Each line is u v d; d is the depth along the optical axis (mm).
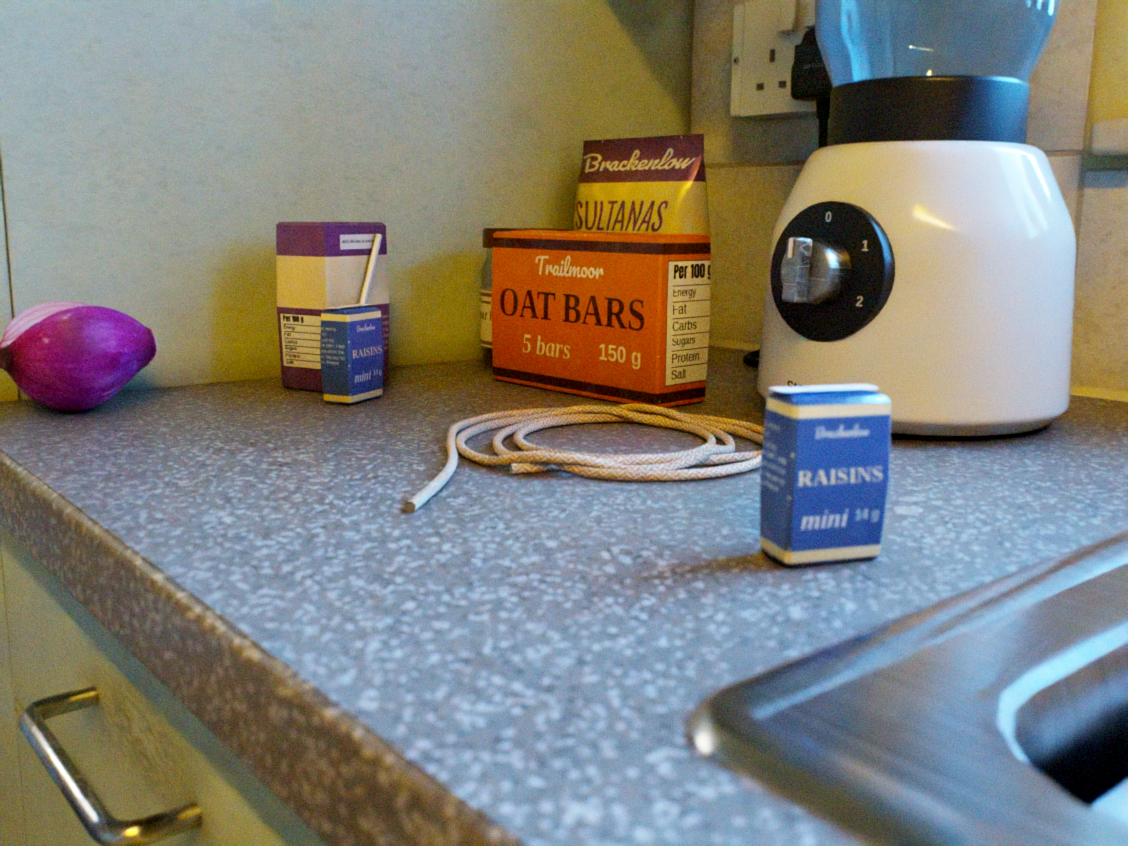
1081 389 696
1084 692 275
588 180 844
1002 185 526
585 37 855
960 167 526
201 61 669
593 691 254
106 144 642
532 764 220
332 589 321
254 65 691
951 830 191
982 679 257
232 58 681
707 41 914
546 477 461
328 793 245
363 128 746
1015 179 530
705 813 202
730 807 205
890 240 528
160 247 671
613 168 831
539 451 469
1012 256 523
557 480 456
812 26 780
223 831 382
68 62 622
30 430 546
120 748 478
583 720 239
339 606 307
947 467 488
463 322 823
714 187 926
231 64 681
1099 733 281
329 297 656
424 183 783
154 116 657
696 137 775
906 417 534
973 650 275
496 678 260
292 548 359
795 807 205
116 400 635
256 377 724
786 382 577
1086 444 541
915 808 198
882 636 279
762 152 881
